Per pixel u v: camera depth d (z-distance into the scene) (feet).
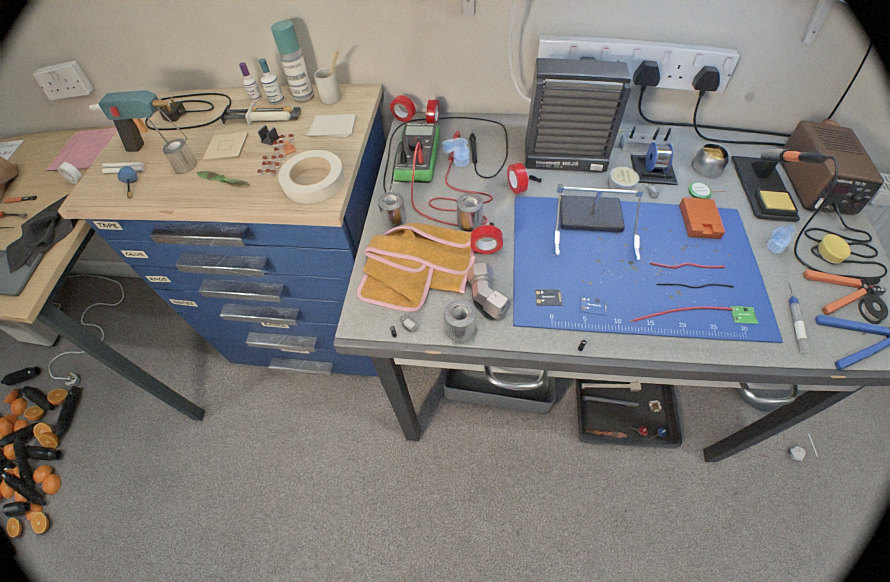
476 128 3.068
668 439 4.228
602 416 4.406
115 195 2.582
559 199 2.362
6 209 3.073
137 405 4.731
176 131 2.910
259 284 3.177
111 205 2.533
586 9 2.463
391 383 3.029
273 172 2.545
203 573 3.760
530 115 2.633
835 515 3.640
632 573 3.604
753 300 2.166
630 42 2.544
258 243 2.767
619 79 2.296
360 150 2.659
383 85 3.065
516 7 2.510
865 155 2.319
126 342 5.204
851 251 2.300
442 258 2.404
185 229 2.636
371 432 4.459
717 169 2.623
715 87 2.586
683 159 2.797
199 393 4.786
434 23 2.651
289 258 2.874
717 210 2.438
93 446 4.470
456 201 2.682
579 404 4.369
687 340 2.082
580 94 2.371
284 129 2.819
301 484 4.203
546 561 3.718
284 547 3.884
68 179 3.122
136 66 3.053
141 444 4.475
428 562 3.772
